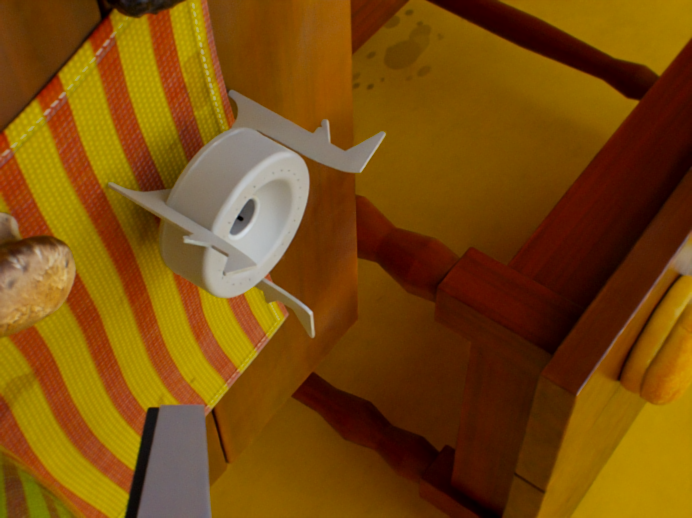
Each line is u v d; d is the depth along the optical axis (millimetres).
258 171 398
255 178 399
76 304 424
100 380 470
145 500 142
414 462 1175
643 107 972
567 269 870
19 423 433
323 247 603
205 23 400
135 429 521
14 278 329
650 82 1503
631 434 1321
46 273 339
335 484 1292
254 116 433
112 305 447
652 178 923
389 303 1442
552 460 831
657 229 821
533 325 825
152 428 158
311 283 615
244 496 1286
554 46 1558
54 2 332
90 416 478
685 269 905
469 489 1127
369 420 1204
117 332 461
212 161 400
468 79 1683
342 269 644
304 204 445
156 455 151
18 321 340
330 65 501
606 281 862
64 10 337
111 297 443
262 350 605
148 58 383
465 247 1493
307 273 603
